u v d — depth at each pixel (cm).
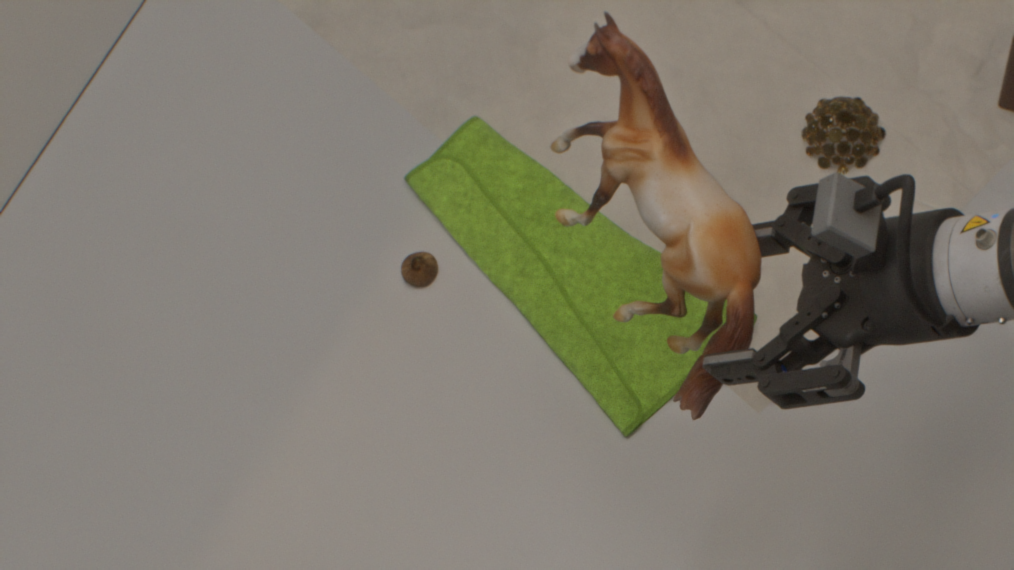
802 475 180.9
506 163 186.8
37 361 184.1
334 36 191.6
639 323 183.9
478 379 183.3
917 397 182.5
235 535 180.0
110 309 185.3
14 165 186.2
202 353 184.2
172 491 181.0
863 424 182.0
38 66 182.5
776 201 187.2
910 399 182.5
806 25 191.5
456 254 186.3
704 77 190.3
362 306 185.1
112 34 190.6
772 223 155.4
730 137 188.8
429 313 184.9
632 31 191.5
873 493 180.4
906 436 181.7
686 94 189.9
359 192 187.8
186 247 186.7
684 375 182.8
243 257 186.4
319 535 179.9
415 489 180.9
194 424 182.5
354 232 186.9
